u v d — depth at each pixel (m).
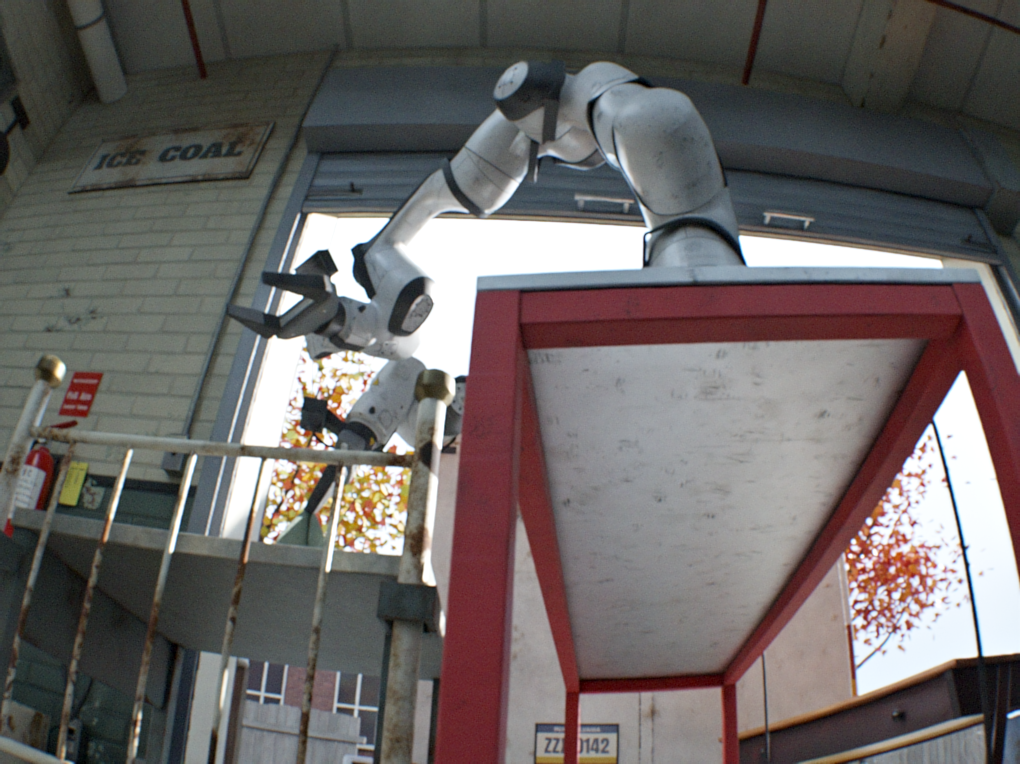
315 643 0.714
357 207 2.171
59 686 1.394
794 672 2.571
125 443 0.847
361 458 0.839
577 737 1.408
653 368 0.546
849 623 2.735
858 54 2.643
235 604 0.735
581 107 0.950
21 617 0.702
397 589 0.725
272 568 0.819
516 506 0.419
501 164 1.107
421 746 2.440
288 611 0.974
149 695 1.165
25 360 1.960
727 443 0.633
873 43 2.479
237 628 1.104
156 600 0.731
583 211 2.156
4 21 2.099
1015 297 2.096
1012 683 1.327
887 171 2.231
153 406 1.865
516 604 2.773
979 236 2.215
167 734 1.195
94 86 2.953
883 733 1.471
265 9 2.755
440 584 2.819
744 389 0.563
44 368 0.895
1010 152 2.722
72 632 0.927
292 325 1.105
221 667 0.692
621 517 0.769
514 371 0.443
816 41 2.728
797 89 2.828
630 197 2.108
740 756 2.041
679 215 0.794
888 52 2.433
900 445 0.569
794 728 1.831
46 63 2.494
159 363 1.949
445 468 3.118
